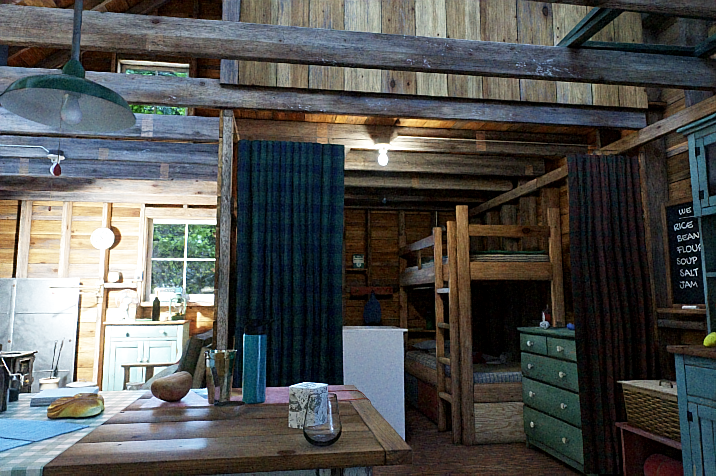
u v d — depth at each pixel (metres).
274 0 2.885
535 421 3.571
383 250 6.065
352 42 2.295
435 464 3.357
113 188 4.993
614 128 3.158
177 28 2.183
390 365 3.802
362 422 1.353
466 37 3.037
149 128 3.314
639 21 3.234
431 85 2.965
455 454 3.572
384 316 5.971
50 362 5.216
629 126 3.153
